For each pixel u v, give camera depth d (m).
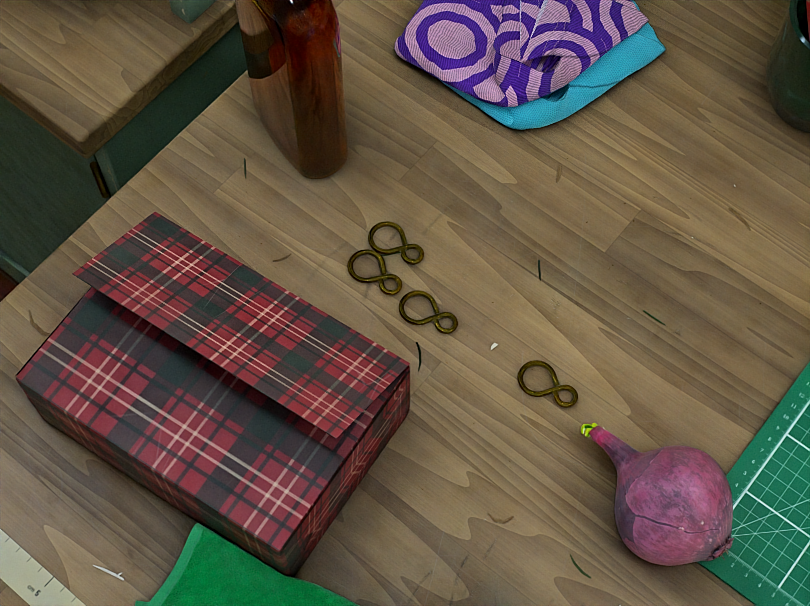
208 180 0.929
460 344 0.870
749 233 0.908
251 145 0.942
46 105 1.032
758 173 0.931
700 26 0.991
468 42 0.958
